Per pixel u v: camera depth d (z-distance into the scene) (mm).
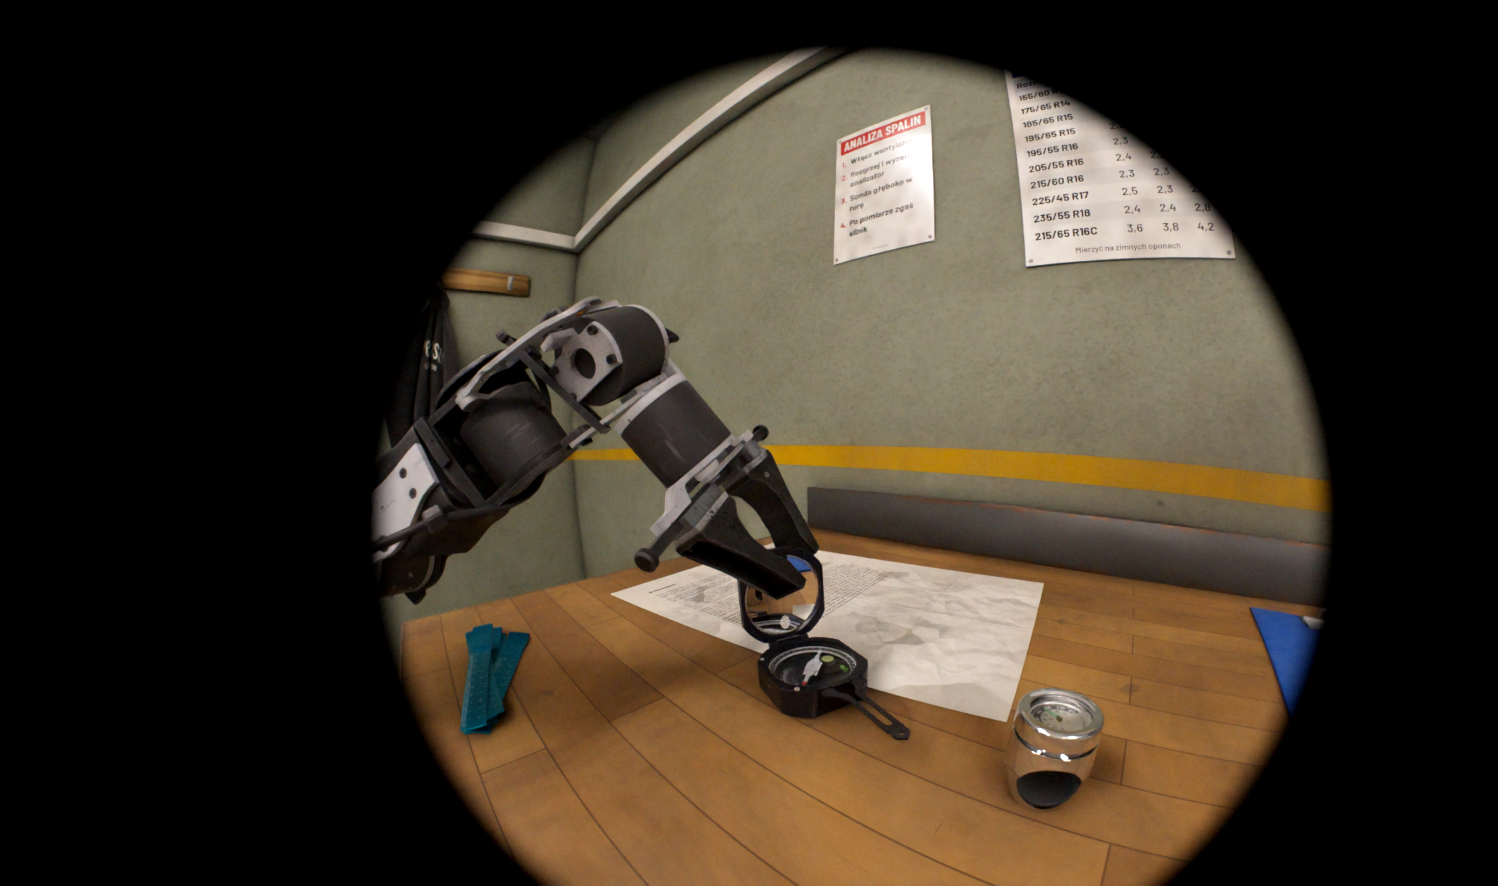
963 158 534
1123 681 264
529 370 1413
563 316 177
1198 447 437
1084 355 505
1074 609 404
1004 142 490
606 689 252
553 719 211
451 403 174
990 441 607
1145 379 463
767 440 882
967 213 554
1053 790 166
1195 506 450
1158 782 164
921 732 227
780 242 781
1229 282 368
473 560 1321
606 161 1265
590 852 128
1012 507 582
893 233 631
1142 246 422
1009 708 245
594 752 190
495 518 228
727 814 162
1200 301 398
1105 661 295
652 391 220
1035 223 498
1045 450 561
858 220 664
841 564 569
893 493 712
